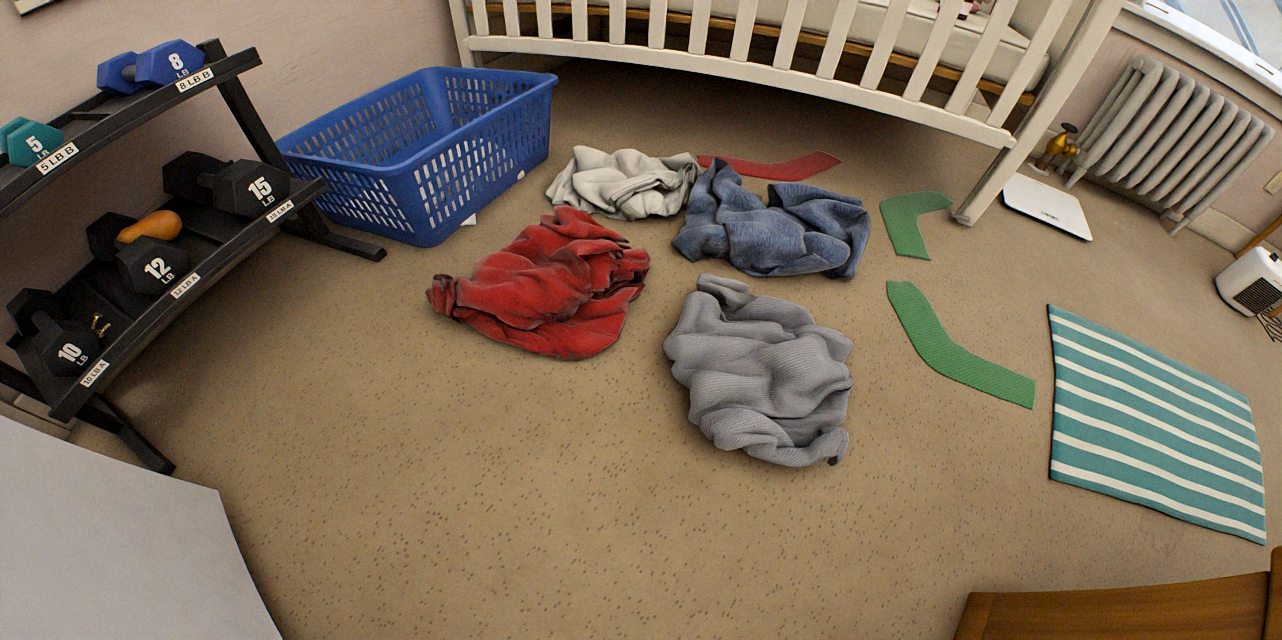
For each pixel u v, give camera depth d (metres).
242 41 0.620
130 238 0.513
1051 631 0.298
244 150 0.775
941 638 0.435
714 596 0.504
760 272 0.861
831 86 0.811
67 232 0.511
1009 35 0.647
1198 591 0.173
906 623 0.458
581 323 0.762
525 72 0.944
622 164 1.021
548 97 0.948
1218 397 0.642
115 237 0.531
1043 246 0.965
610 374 0.724
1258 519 0.427
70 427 0.591
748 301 0.777
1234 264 0.827
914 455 0.626
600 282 0.739
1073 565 0.475
